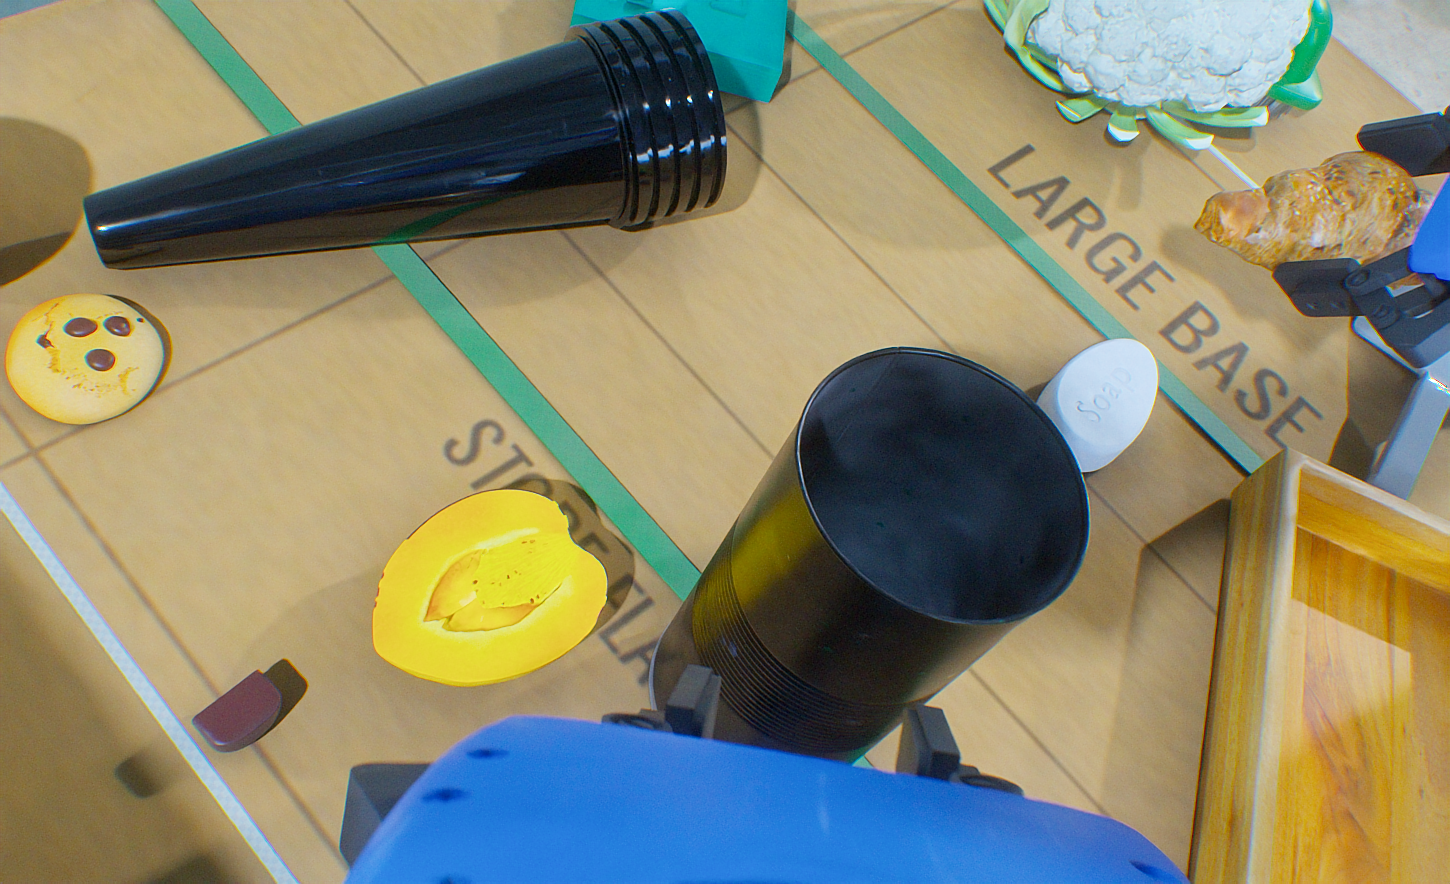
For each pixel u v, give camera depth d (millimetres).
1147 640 653
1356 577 700
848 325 706
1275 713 587
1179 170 856
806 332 695
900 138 792
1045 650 633
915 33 853
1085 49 768
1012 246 771
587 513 602
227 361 591
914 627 395
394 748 522
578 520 599
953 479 487
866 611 398
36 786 479
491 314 644
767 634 444
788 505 409
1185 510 705
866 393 457
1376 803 628
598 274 676
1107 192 824
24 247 592
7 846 467
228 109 664
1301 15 749
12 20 656
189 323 595
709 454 638
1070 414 676
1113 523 686
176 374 580
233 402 581
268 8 707
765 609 439
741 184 738
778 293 704
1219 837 576
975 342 726
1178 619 665
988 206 783
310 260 631
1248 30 735
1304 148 907
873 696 443
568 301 662
